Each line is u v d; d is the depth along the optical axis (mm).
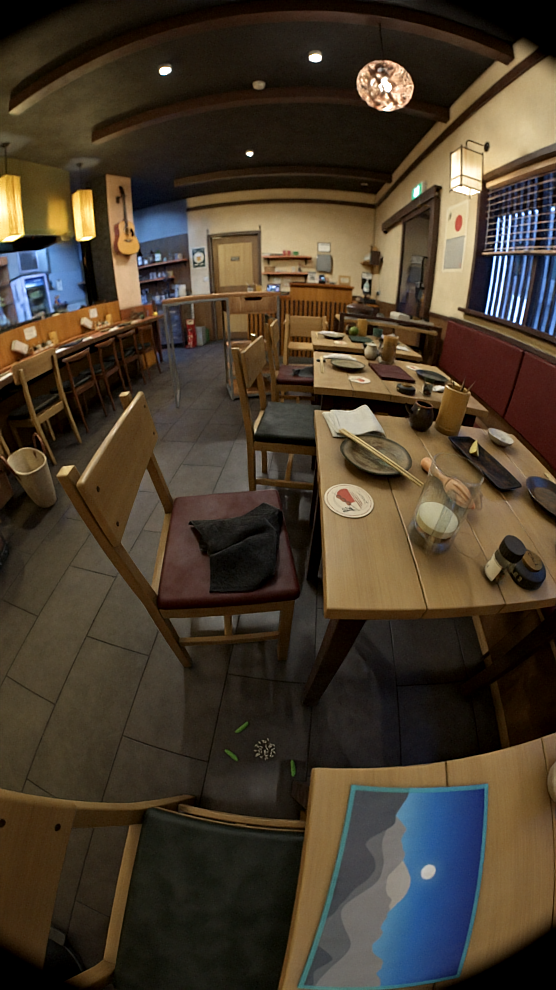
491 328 1320
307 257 4118
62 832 138
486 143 714
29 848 95
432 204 1599
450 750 611
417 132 1323
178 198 3669
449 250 1627
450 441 676
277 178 3072
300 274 4472
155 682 851
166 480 1754
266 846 260
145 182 2715
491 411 1423
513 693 599
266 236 4121
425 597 342
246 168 2682
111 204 2462
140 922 129
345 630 429
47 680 792
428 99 812
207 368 3743
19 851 85
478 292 1447
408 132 1368
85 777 561
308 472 1793
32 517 1490
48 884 83
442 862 105
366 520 460
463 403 634
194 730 734
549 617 458
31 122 728
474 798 145
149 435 727
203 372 3593
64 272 4199
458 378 1739
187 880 205
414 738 670
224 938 125
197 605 638
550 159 402
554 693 437
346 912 86
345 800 175
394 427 726
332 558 403
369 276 3067
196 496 920
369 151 1941
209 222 4025
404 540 422
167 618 715
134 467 606
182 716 767
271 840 268
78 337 2620
